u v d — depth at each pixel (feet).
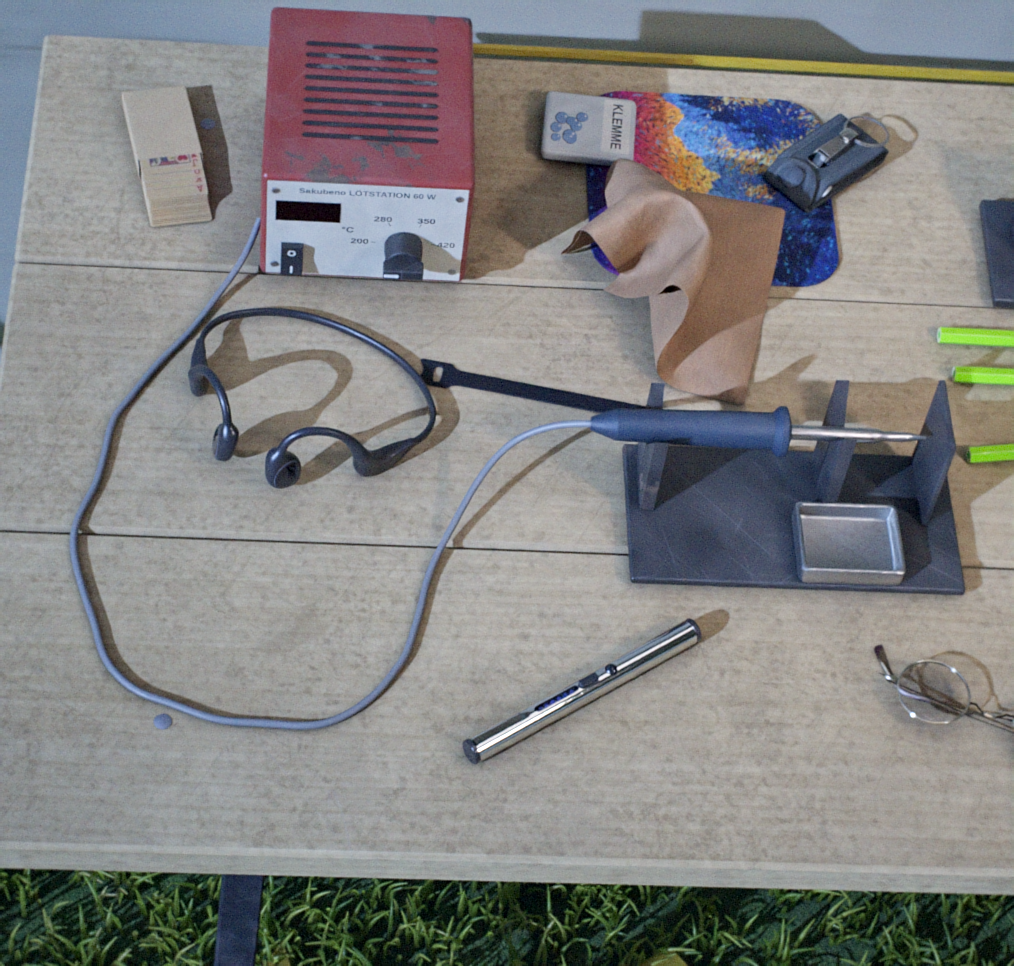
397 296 5.096
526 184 5.320
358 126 4.942
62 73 5.395
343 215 4.935
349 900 6.884
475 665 4.571
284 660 4.540
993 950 7.103
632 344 5.075
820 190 5.324
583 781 4.443
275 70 5.018
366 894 7.004
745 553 4.741
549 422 4.932
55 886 6.957
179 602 4.595
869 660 4.657
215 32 6.118
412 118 4.969
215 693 4.484
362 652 4.566
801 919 7.107
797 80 5.592
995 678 4.659
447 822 4.368
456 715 4.502
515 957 6.893
